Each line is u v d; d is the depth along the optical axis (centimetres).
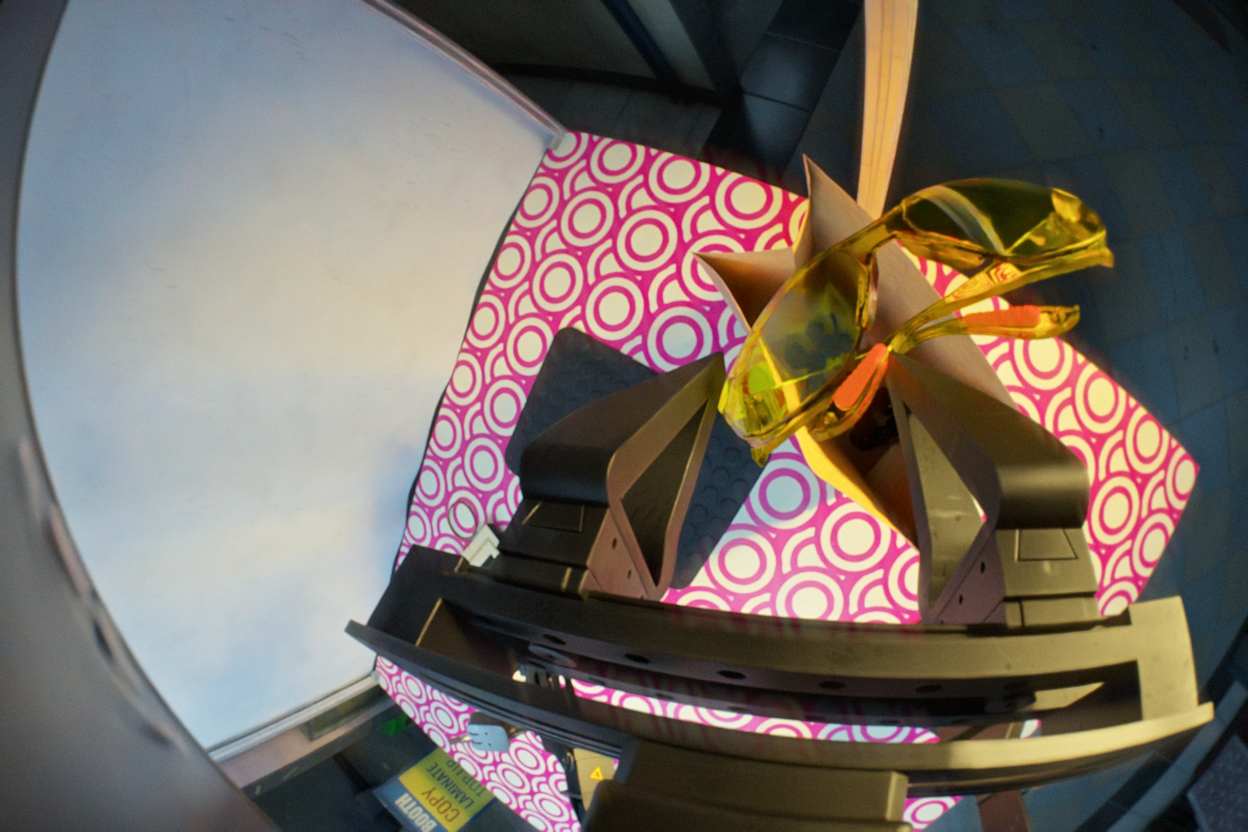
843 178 117.4
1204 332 61.4
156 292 28.2
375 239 50.7
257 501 51.5
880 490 38.8
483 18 114.6
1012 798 20.5
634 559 9.5
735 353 55.2
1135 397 80.7
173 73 17.6
